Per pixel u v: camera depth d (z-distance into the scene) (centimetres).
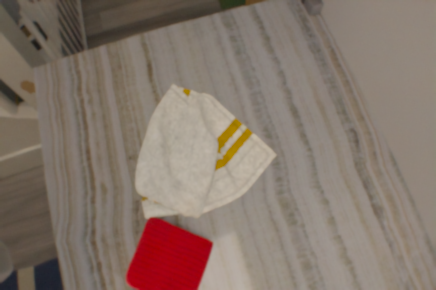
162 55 57.9
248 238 47.8
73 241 47.0
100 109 54.2
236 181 49.9
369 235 48.1
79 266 45.8
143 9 153.6
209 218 48.6
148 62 57.3
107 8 153.6
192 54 58.1
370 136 53.5
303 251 47.3
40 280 112.0
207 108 53.1
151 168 47.7
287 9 62.0
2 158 111.0
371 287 45.6
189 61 57.6
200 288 45.3
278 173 51.1
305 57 58.4
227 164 51.2
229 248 47.2
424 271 46.3
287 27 60.6
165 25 150.5
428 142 43.4
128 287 45.1
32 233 118.0
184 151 49.2
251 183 50.3
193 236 44.6
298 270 46.3
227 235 47.8
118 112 54.0
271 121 54.0
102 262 46.1
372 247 47.5
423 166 45.7
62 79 56.0
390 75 47.5
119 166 51.0
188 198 46.1
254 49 58.7
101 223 48.0
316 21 61.3
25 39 76.8
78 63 57.1
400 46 43.5
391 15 43.3
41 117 53.5
